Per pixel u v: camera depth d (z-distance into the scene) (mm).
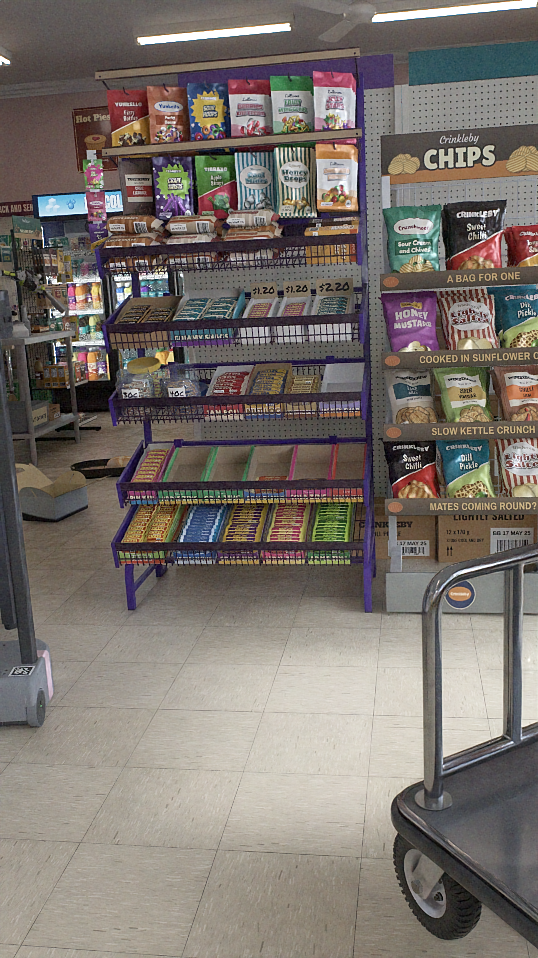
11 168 8710
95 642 2956
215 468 3331
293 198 2993
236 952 1558
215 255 2932
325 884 1721
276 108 2929
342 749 2209
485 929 1582
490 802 1465
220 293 3217
